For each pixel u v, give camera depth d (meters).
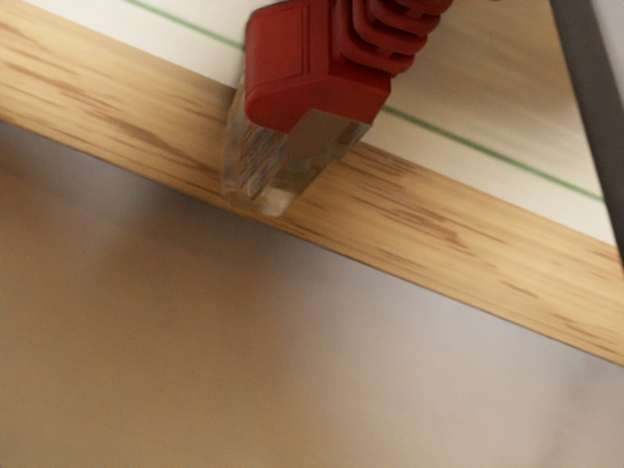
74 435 0.197
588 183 0.190
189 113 0.190
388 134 0.187
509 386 0.234
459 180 0.193
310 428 0.214
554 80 0.175
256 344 0.217
